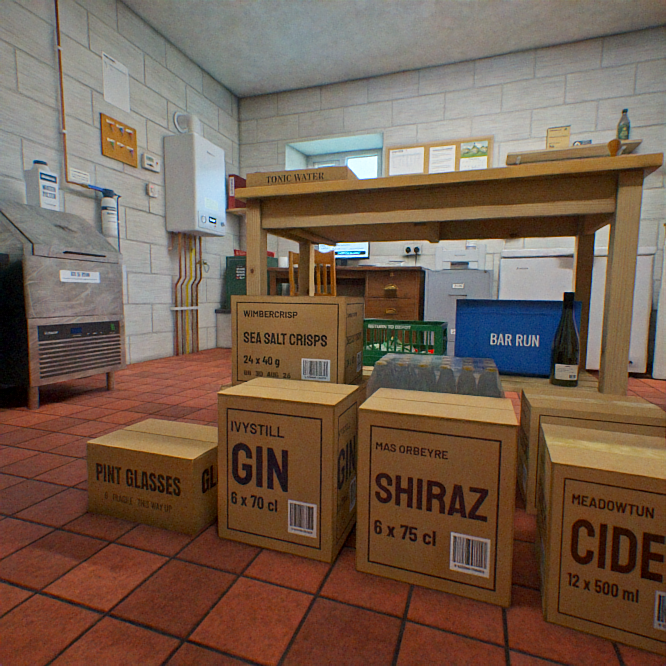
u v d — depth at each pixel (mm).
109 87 2779
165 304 3338
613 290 1195
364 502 774
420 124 3643
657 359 2702
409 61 3499
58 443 1438
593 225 1480
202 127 3687
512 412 748
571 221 1649
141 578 767
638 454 693
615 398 1078
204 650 616
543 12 2905
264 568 797
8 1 2204
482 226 1756
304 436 808
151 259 3178
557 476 655
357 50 3353
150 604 705
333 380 1146
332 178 1452
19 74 2260
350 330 1185
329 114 3901
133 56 2958
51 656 608
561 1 2801
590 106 3229
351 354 1207
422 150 3635
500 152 3454
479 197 1305
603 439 764
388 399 828
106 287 2105
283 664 595
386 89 3714
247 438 850
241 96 4153
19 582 759
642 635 630
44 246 1801
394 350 1620
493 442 691
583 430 814
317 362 1154
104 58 2738
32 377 1780
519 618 686
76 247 1946
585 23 3020
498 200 1288
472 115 3501
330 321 1135
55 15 2405
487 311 1494
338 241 1964
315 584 755
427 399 832
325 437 793
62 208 2504
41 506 1021
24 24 2278
